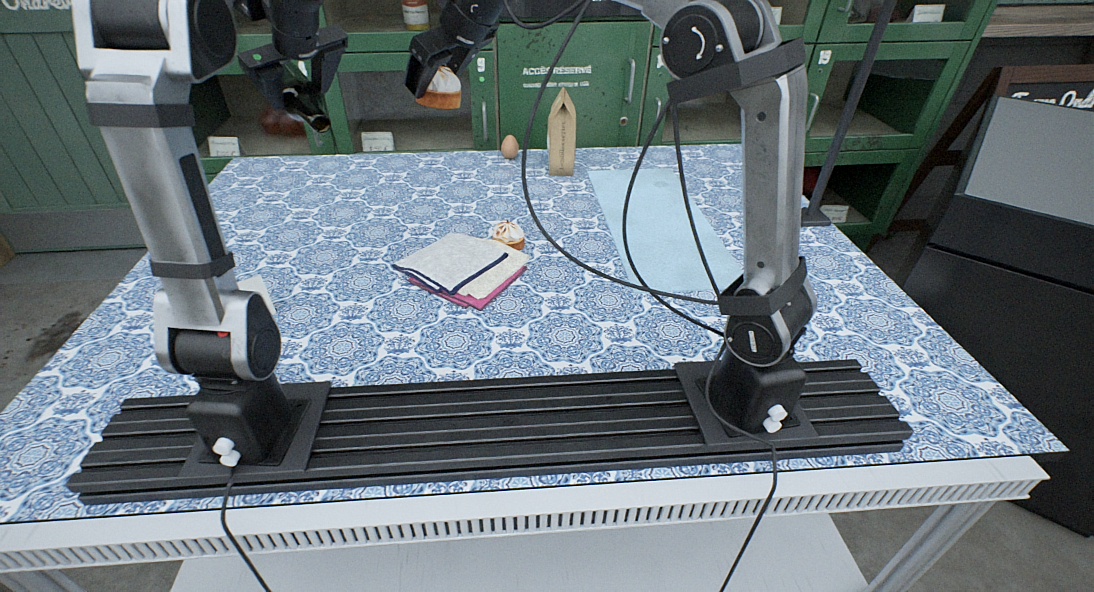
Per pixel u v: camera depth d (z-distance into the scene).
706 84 0.440
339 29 0.748
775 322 0.505
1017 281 1.111
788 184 0.466
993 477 0.605
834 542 1.046
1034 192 1.096
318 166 1.263
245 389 0.519
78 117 1.952
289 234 1.017
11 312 1.959
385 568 1.004
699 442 0.590
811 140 1.545
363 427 0.605
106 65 0.397
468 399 0.638
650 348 0.768
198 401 0.514
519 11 1.266
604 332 0.796
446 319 0.819
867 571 1.226
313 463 0.567
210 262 0.460
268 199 1.130
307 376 0.723
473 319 0.819
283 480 0.578
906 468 0.614
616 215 1.072
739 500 0.584
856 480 0.602
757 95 0.439
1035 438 0.645
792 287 0.519
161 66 0.395
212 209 0.461
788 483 0.598
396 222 1.054
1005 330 1.168
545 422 0.611
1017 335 1.159
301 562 1.012
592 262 0.944
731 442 0.583
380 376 0.723
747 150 0.466
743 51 0.425
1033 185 1.115
